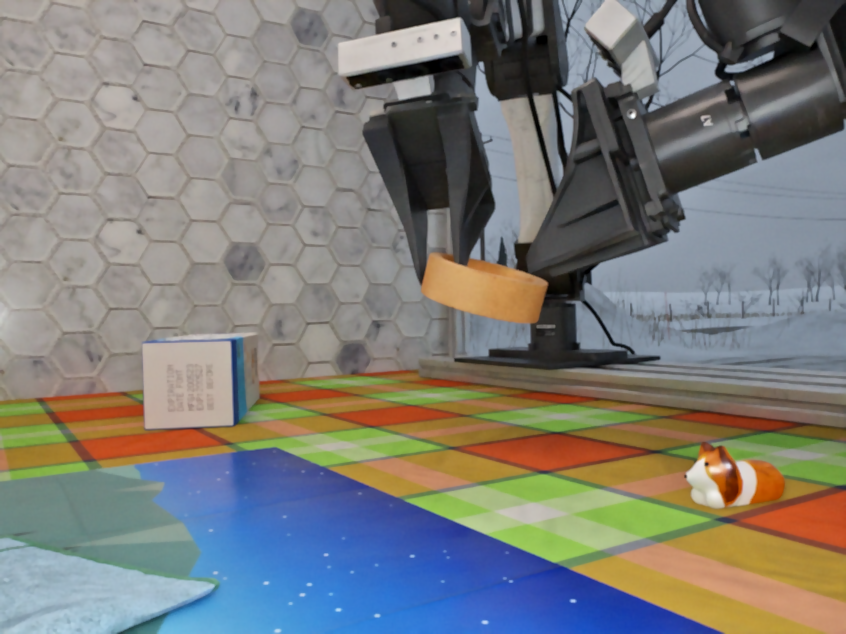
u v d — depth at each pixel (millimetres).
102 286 1021
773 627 231
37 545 320
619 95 453
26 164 972
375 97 1249
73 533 351
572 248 479
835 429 581
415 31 490
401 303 1275
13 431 685
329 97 1204
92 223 1014
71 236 1000
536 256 492
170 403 668
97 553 320
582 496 396
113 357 1028
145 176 1051
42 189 982
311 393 944
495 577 279
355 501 397
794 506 366
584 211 467
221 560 307
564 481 431
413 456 517
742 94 436
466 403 802
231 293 1117
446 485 429
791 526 334
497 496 401
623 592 261
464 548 314
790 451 500
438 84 560
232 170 1118
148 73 1054
